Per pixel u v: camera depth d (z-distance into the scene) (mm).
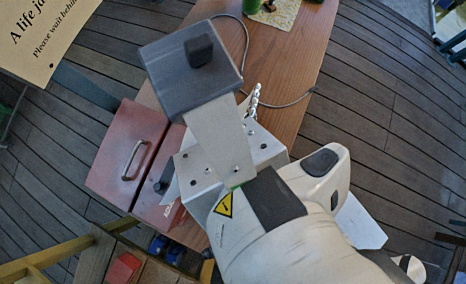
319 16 692
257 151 189
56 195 1382
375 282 70
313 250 92
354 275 74
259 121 618
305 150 1448
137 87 1534
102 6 1708
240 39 669
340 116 1494
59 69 281
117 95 1525
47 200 1368
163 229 422
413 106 1514
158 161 448
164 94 95
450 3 2259
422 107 1516
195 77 97
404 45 1633
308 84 640
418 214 1357
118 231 739
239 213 123
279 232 102
